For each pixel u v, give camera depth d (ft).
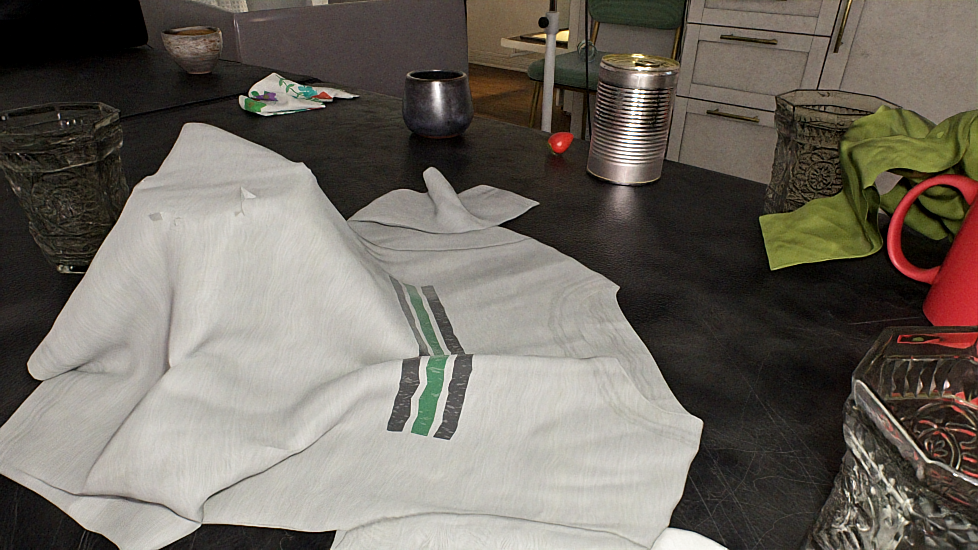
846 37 5.652
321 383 1.059
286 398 1.031
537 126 10.393
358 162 2.120
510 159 2.173
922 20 5.284
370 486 0.905
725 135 6.715
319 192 1.149
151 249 0.983
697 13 6.384
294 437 0.938
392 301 1.174
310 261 1.050
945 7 5.157
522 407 1.017
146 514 0.873
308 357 1.091
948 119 1.228
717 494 0.900
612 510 0.865
